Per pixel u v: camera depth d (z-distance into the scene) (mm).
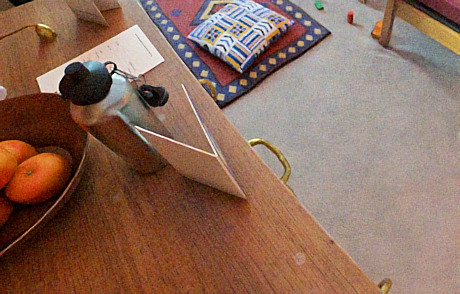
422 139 1306
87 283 329
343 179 1192
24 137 420
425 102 1435
